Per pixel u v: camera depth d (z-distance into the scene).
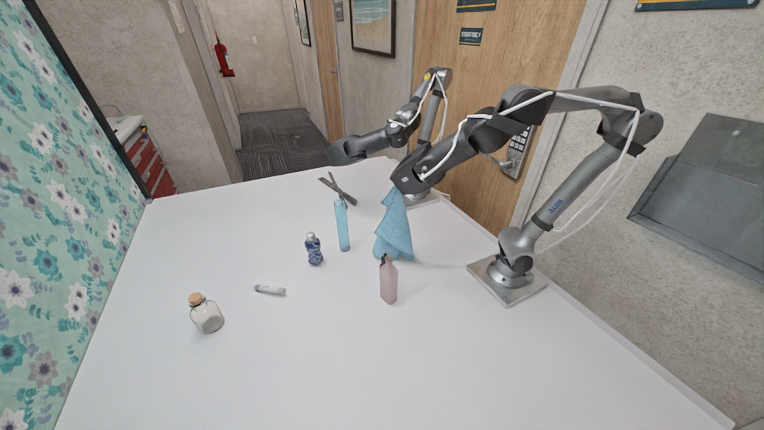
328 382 0.548
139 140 1.397
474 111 1.166
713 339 0.642
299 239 0.913
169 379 0.549
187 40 1.948
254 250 0.866
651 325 0.753
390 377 0.558
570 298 0.732
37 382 0.475
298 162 3.396
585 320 0.674
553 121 0.851
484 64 1.056
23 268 0.509
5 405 0.419
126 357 0.584
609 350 0.611
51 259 0.575
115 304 0.693
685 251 0.649
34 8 0.728
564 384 0.551
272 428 0.484
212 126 2.019
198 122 1.862
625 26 0.647
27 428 0.439
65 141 0.722
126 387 0.536
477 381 0.554
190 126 1.855
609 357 0.598
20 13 0.694
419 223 0.997
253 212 1.041
